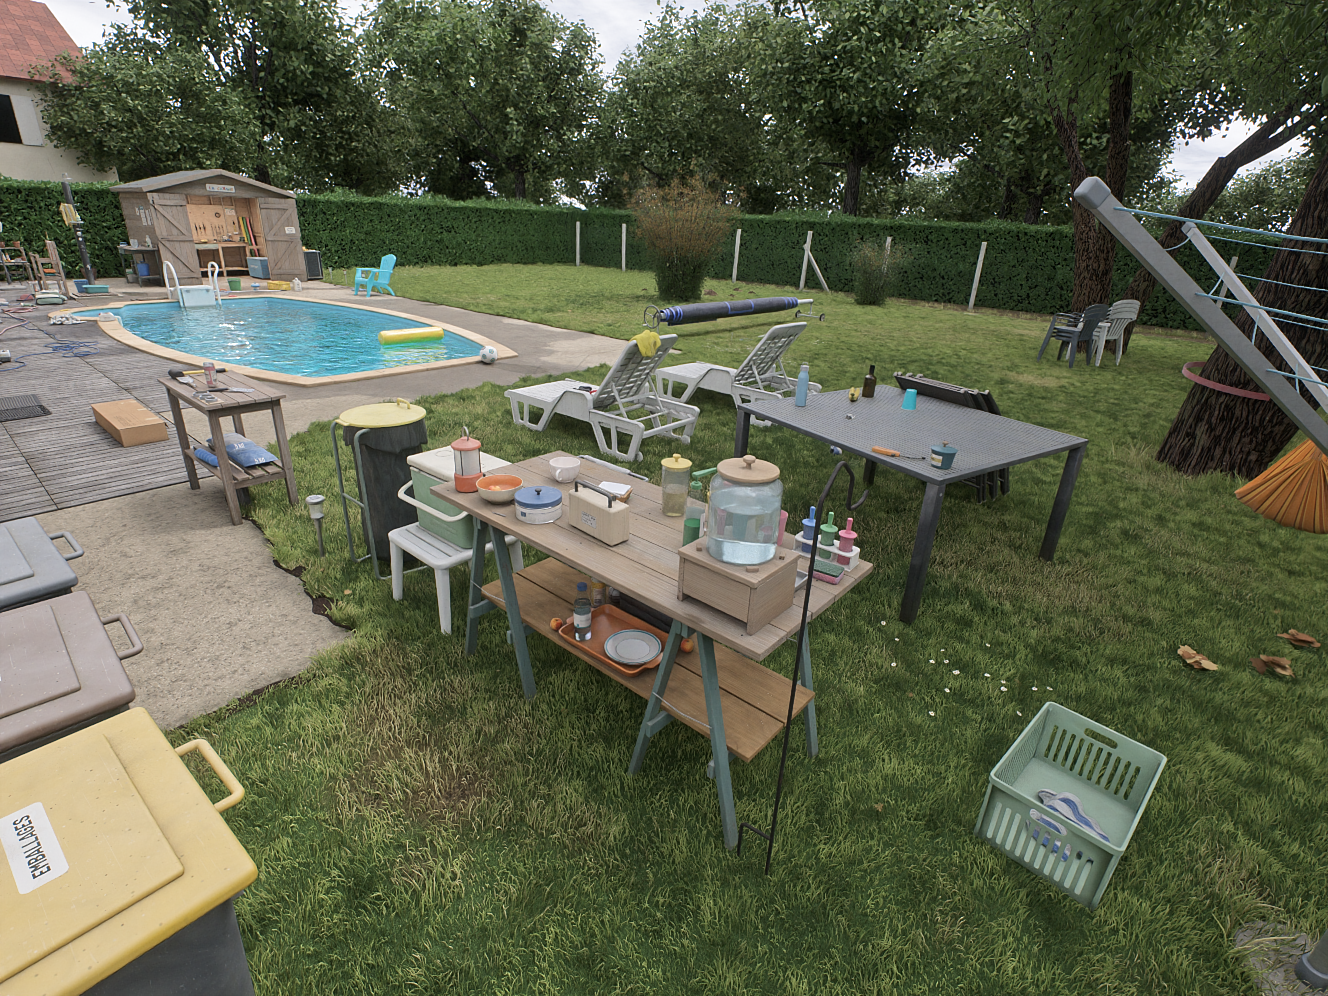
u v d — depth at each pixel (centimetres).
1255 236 1395.2
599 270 2384.0
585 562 199.0
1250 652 302.4
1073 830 180.0
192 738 226.4
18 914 78.4
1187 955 171.9
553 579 280.8
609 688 260.3
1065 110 1124.5
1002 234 1697.7
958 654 289.8
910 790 219.4
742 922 175.1
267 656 271.4
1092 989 163.3
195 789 98.5
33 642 127.1
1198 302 92.7
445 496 241.7
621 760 228.3
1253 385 495.0
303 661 269.5
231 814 200.5
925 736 245.3
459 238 2259.9
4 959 73.6
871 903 182.9
